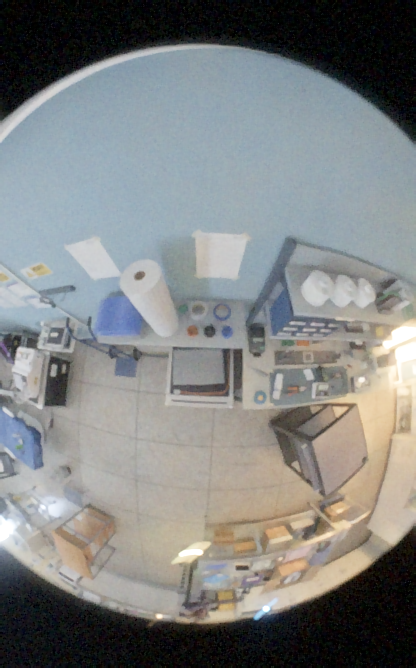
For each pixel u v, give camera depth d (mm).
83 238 586
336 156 199
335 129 117
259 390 1221
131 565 952
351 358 1209
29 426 1515
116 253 707
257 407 1180
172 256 743
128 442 1898
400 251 382
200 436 1909
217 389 1472
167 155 306
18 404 2041
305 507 1363
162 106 154
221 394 1455
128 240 635
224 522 1427
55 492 1489
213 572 551
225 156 306
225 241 640
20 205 309
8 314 1384
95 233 573
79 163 267
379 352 1214
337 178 267
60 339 1387
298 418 1722
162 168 347
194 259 759
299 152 239
